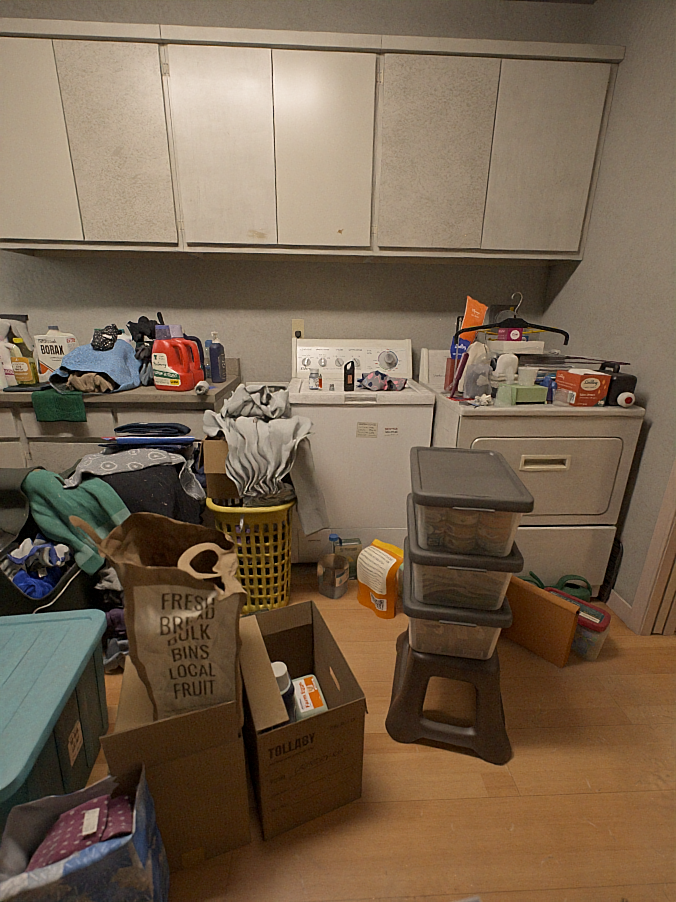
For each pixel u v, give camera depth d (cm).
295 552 213.3
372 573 177.7
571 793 115.0
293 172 190.0
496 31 203.1
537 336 251.3
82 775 112.6
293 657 140.4
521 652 163.4
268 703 99.2
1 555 140.0
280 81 179.0
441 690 146.3
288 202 193.8
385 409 191.1
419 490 107.0
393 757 123.8
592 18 201.9
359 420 192.3
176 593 81.3
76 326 237.7
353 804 111.8
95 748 121.0
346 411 190.6
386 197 195.0
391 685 148.0
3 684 100.1
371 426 193.4
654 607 168.3
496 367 178.9
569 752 125.9
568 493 173.0
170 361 190.2
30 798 87.0
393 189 194.0
